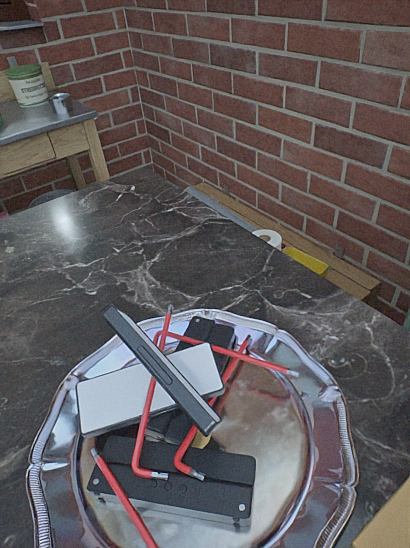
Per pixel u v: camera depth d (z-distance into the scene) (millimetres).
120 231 711
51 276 625
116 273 617
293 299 542
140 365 419
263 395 430
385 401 415
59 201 818
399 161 962
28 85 1437
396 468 362
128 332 362
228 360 470
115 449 383
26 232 734
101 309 557
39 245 696
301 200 1311
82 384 410
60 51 1619
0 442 413
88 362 465
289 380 439
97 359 470
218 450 388
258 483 361
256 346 477
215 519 336
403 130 918
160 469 365
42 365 488
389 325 494
